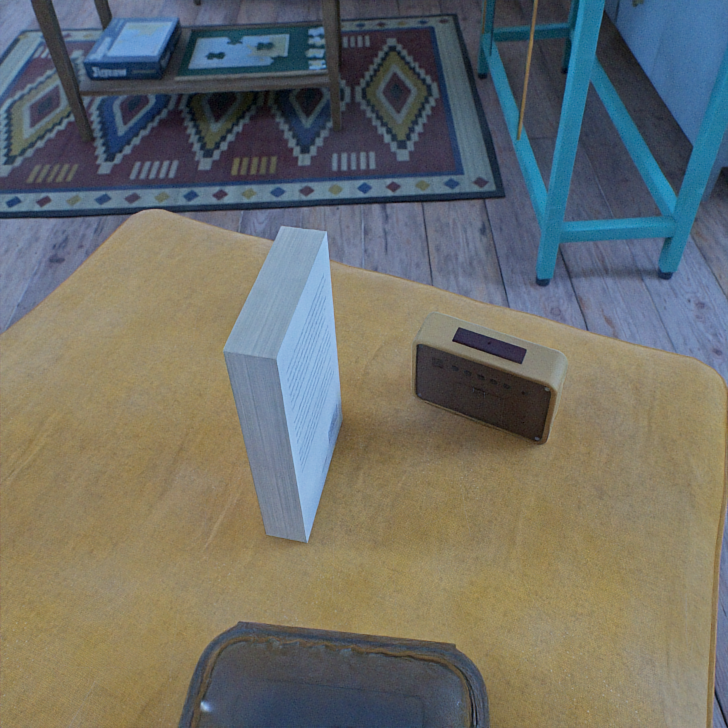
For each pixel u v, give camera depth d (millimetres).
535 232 1654
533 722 500
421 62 2300
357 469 654
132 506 635
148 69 1952
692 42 1661
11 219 1764
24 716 517
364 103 2120
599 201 1731
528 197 1755
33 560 603
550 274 1496
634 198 1734
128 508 634
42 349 781
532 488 633
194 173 1878
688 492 626
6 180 1879
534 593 566
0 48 2482
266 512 584
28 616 570
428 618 555
